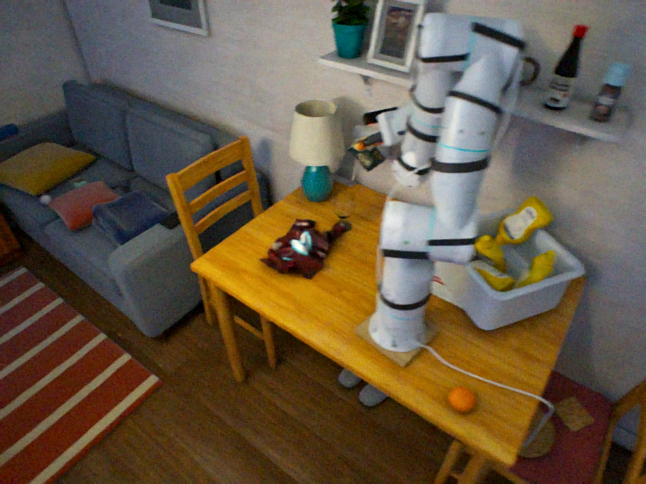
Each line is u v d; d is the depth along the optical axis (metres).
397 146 1.606
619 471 1.630
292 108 1.828
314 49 1.595
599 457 1.232
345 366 1.163
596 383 1.630
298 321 1.263
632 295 1.356
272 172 2.148
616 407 1.333
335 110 1.540
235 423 1.788
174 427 1.773
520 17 1.133
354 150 1.503
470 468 1.118
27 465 1.639
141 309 1.823
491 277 1.204
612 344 1.496
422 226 0.922
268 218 1.628
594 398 1.366
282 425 1.782
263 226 1.593
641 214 1.212
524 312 1.231
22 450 1.684
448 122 0.840
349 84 1.586
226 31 1.816
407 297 1.045
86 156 2.421
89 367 1.976
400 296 1.049
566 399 1.357
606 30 1.033
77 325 2.153
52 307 2.241
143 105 2.380
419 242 0.929
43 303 2.261
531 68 1.185
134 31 2.211
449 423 1.029
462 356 1.171
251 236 1.550
